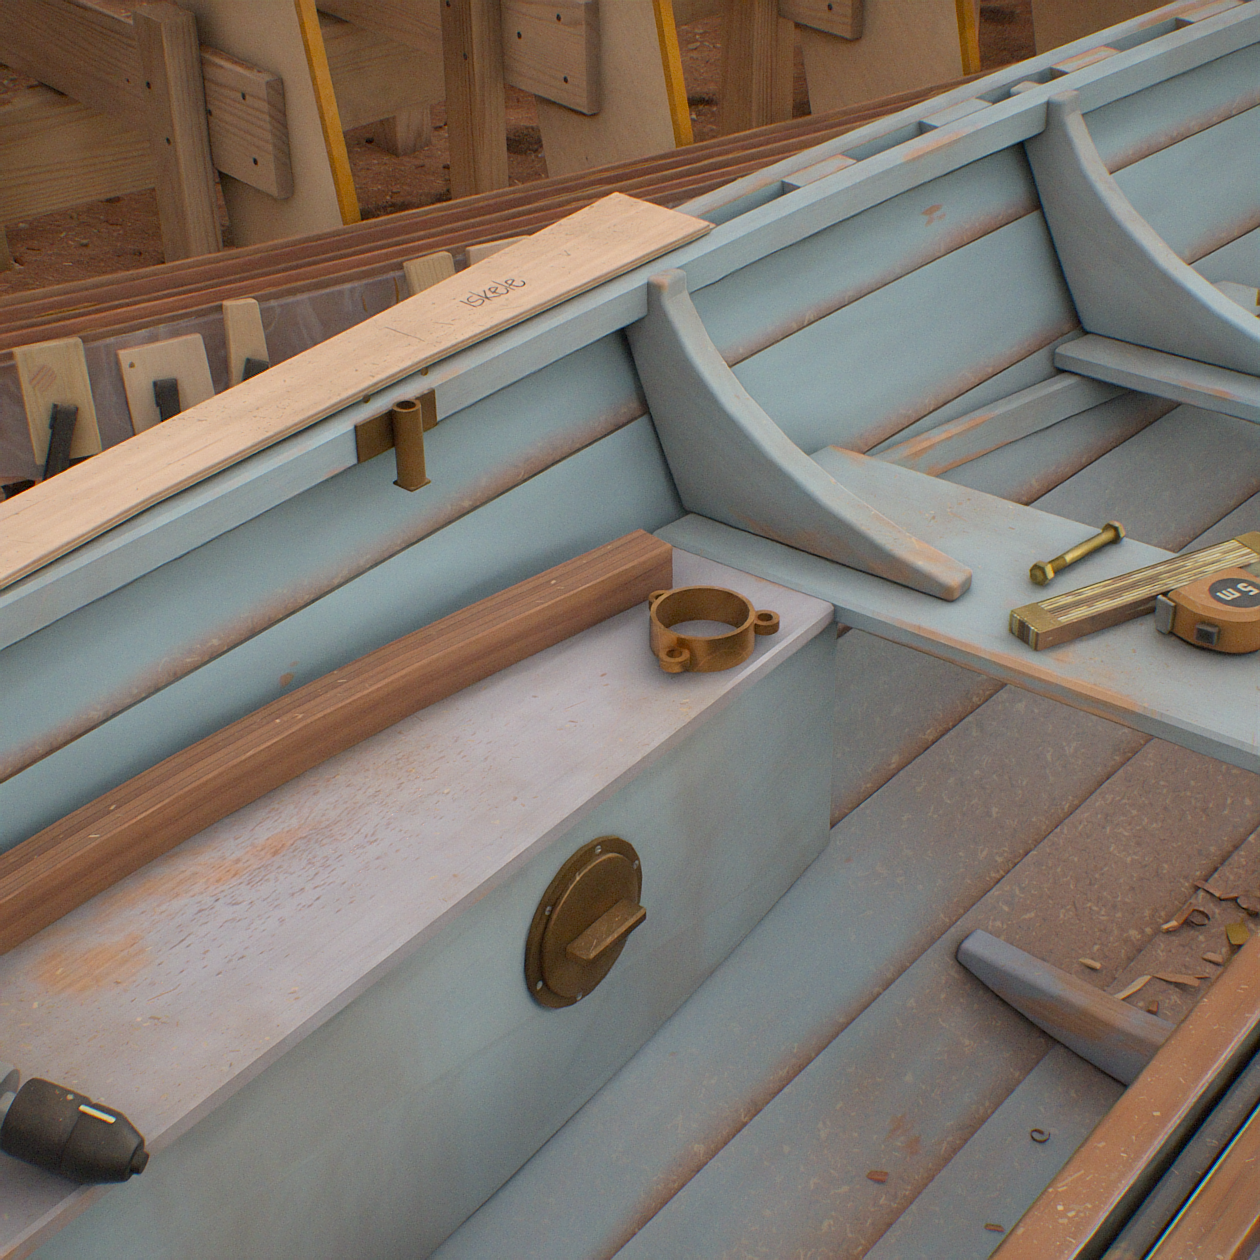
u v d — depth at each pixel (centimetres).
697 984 178.6
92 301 249.8
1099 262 209.5
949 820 197.4
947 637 169.6
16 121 298.8
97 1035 134.9
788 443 179.6
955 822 197.6
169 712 154.8
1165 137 221.6
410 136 465.9
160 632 154.7
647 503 185.0
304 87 258.3
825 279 197.2
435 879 146.8
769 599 175.2
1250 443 225.5
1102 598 170.7
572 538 179.9
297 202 268.6
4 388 243.8
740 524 182.9
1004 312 209.9
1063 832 201.1
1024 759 203.3
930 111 204.3
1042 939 194.4
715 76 504.9
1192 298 205.4
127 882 147.0
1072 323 215.0
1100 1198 125.5
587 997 165.2
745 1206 170.6
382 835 150.8
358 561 166.6
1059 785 203.9
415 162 464.1
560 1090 166.2
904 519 184.5
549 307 172.7
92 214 442.2
